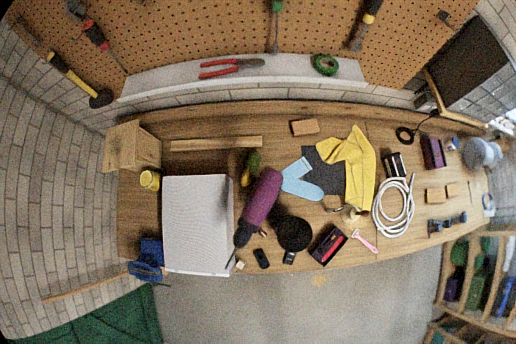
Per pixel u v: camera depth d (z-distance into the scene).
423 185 0.690
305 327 1.357
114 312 0.837
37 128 0.370
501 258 0.526
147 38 0.318
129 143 0.522
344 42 0.368
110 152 0.519
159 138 0.751
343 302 1.394
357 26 0.309
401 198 0.683
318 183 0.698
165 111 0.676
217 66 0.422
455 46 0.243
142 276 0.525
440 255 1.415
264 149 0.730
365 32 0.299
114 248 0.907
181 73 0.422
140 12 0.238
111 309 0.819
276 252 0.659
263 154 0.727
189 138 0.746
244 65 0.405
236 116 0.759
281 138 0.738
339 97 0.660
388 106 0.682
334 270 1.458
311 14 0.298
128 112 0.677
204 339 1.336
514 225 0.539
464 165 0.702
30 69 0.184
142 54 0.365
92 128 0.747
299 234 0.638
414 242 0.644
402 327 1.276
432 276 1.374
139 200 0.701
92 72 0.358
